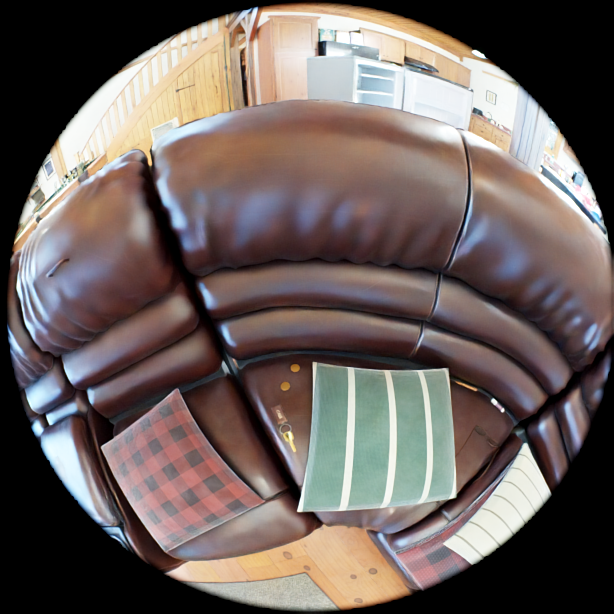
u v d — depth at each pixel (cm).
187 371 62.7
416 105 127.8
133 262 41.5
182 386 67.2
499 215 38.4
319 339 68.3
